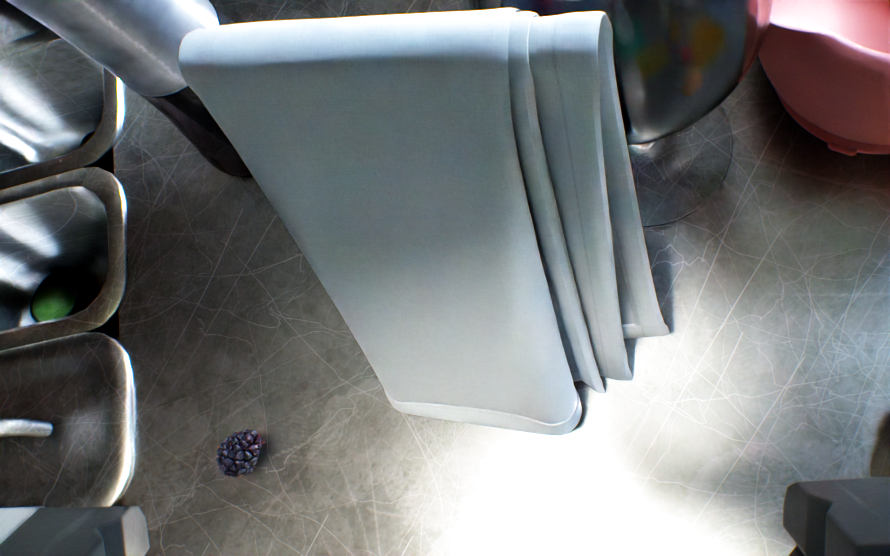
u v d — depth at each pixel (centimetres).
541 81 25.4
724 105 45.9
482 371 39.8
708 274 44.1
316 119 28.3
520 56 24.5
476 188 28.5
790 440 41.3
